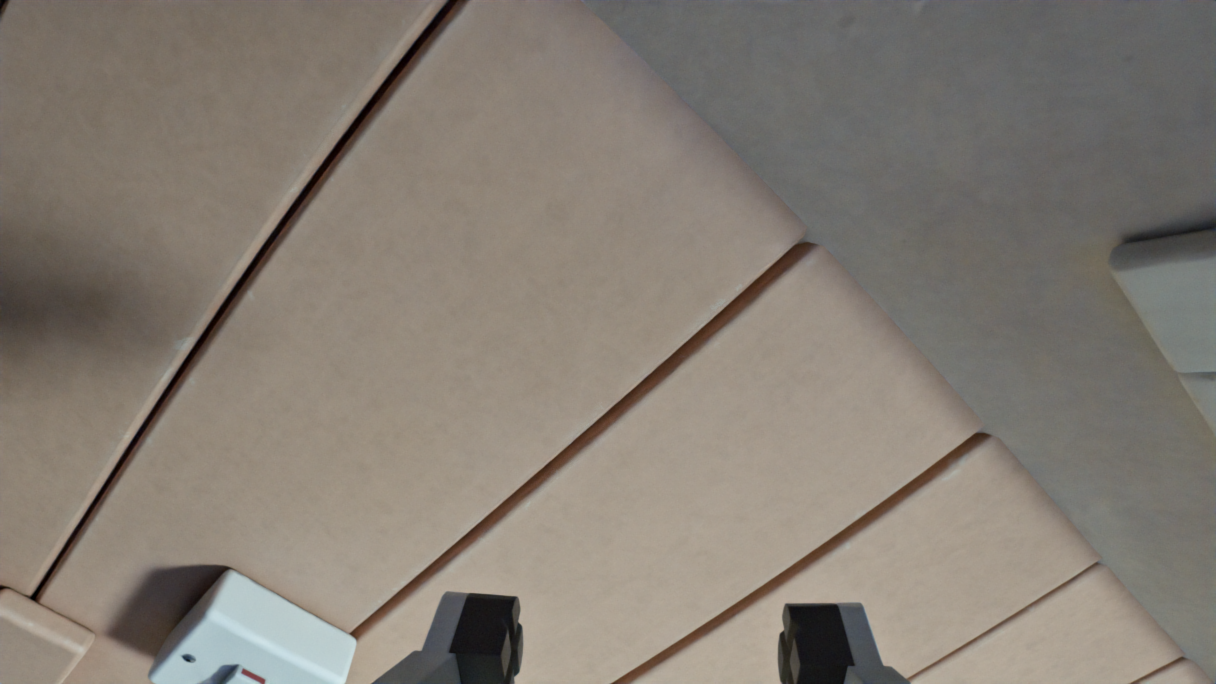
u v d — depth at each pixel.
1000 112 0.154
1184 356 0.170
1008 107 0.152
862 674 0.111
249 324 0.245
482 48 0.201
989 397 0.253
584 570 0.307
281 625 0.301
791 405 0.264
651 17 0.187
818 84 0.177
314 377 0.256
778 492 0.286
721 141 0.215
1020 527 0.298
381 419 0.266
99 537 0.299
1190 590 0.291
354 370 0.255
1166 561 0.281
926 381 0.260
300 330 0.247
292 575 0.309
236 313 0.243
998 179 0.170
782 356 0.254
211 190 0.221
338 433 0.269
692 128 0.213
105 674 0.350
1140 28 0.121
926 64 0.154
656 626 0.326
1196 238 0.146
